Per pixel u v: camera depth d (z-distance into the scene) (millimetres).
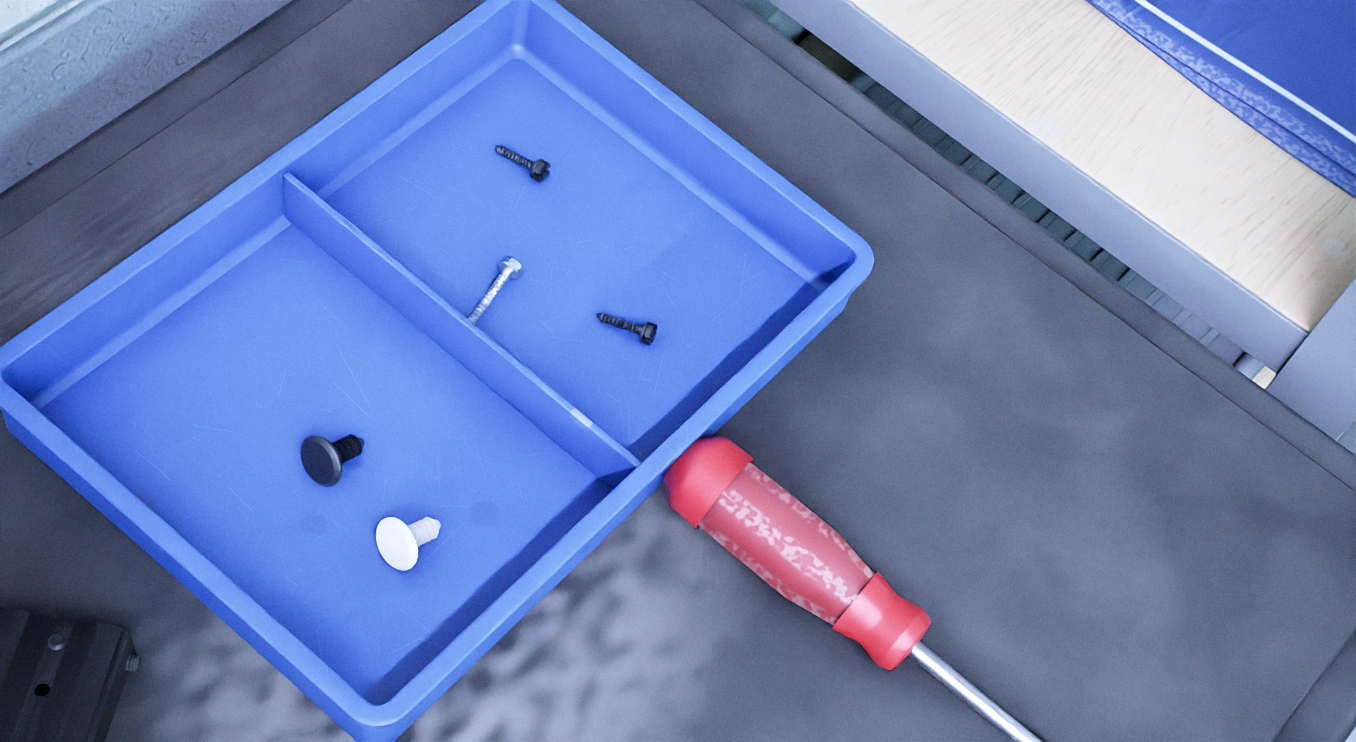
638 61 828
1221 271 847
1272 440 780
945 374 771
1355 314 809
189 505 687
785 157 814
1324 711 726
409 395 723
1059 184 875
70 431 694
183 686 657
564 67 804
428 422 718
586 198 782
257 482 695
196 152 768
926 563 726
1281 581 747
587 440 704
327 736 656
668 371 746
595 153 794
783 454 740
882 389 763
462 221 767
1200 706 714
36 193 751
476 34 782
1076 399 775
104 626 643
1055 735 699
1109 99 886
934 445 753
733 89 828
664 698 682
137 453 694
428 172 776
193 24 818
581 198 781
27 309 721
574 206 779
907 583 721
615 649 688
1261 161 881
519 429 723
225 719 654
